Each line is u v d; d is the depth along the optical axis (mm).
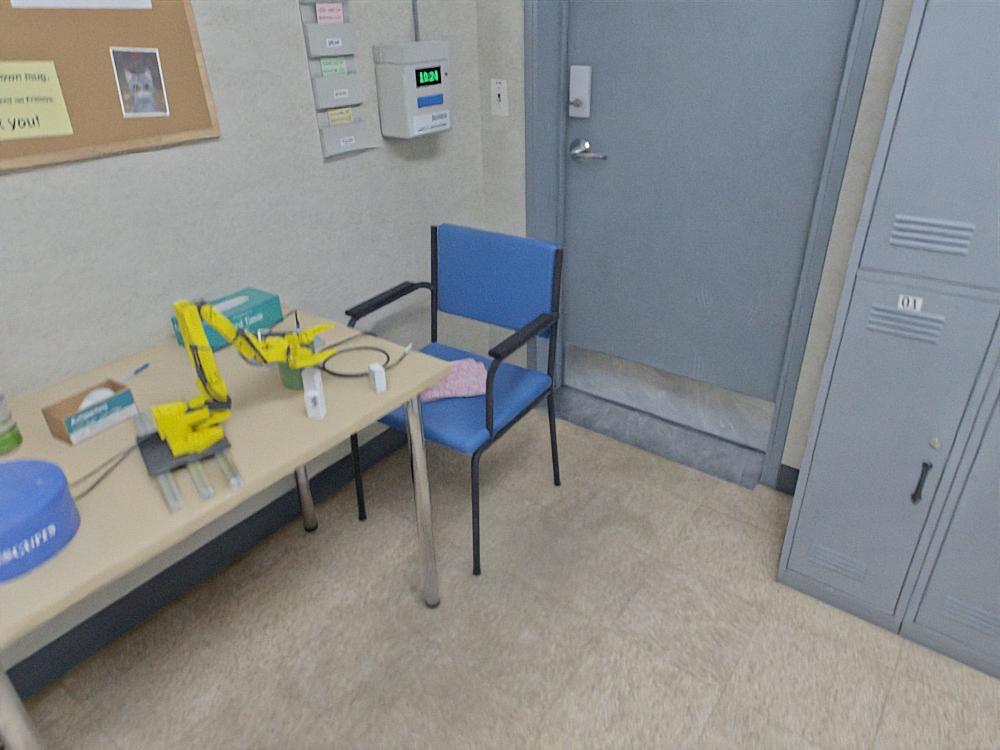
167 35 1497
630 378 2655
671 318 2439
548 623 1810
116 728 1591
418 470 1640
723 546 2045
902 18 1589
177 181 1615
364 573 1984
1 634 915
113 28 1413
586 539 2083
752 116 2008
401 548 2069
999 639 1596
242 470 1204
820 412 1631
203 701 1642
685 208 2243
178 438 1216
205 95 1598
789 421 2143
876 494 1630
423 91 1995
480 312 2128
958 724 1553
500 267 2034
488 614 1841
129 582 1808
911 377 1477
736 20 1935
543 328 1848
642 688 1638
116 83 1444
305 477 2055
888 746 1510
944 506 1547
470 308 2145
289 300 1962
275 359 1280
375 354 1585
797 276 2112
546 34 2174
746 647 1733
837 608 1835
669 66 2095
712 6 1958
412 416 1566
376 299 2018
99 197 1492
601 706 1600
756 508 2191
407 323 2393
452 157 2346
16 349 1447
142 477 1195
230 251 1772
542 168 2359
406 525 2159
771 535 2082
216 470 1207
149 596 1864
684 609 1841
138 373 1532
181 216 1645
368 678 1680
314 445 1267
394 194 2176
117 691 1675
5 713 1002
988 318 1350
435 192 2325
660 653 1722
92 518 1104
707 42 2003
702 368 2444
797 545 1819
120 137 1477
